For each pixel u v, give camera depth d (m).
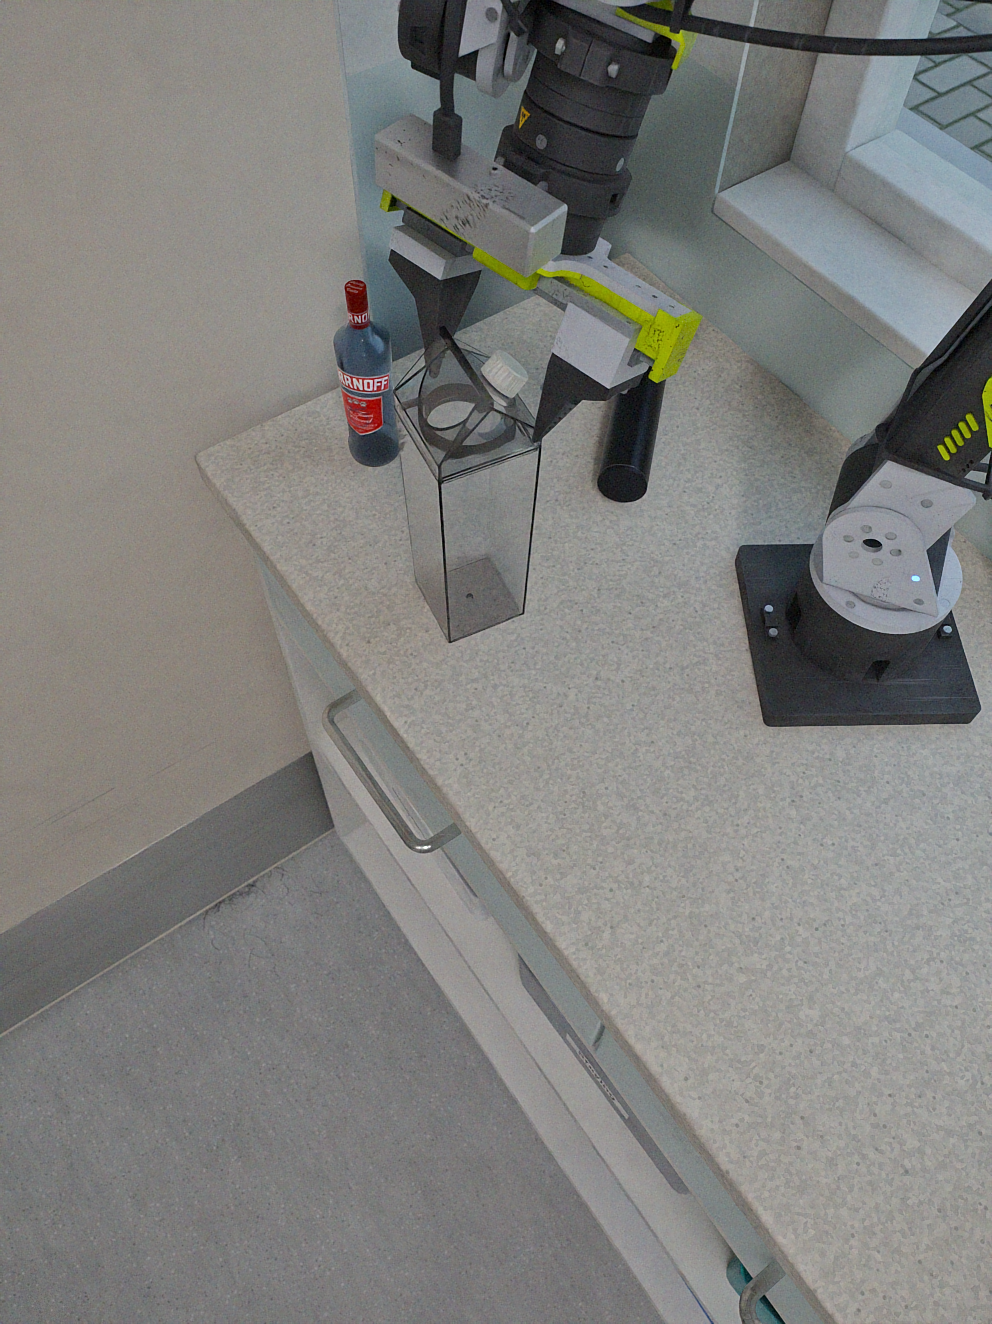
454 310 0.579
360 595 0.749
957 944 0.623
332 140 0.723
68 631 0.917
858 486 0.604
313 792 1.426
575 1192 1.322
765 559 0.752
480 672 0.717
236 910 1.505
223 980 1.453
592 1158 1.253
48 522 0.816
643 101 0.470
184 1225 1.295
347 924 1.497
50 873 1.181
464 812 0.663
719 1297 0.921
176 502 0.883
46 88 0.591
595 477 0.812
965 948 0.622
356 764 0.795
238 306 0.776
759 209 0.817
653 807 0.667
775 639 0.713
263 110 0.677
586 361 0.520
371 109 0.789
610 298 0.510
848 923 0.629
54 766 1.044
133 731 1.080
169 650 1.020
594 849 0.651
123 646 0.975
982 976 0.614
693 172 0.836
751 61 0.747
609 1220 1.219
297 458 0.817
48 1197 1.309
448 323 0.583
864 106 0.779
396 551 0.771
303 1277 1.268
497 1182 1.326
